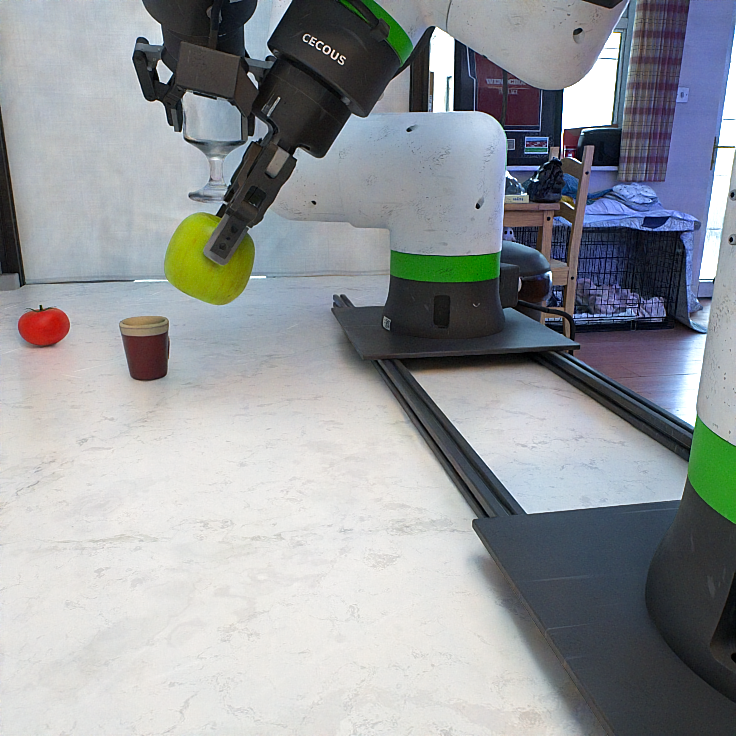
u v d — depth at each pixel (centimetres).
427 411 58.9
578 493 48.9
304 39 52.8
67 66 122.0
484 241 79.0
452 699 30.3
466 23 52.9
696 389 294.8
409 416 62.6
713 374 27.9
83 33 121.2
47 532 43.7
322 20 52.4
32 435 58.9
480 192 76.9
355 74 53.8
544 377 74.9
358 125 79.7
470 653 33.1
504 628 34.8
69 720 29.1
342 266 140.3
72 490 49.2
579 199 320.4
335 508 46.7
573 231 324.5
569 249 327.9
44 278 130.4
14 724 28.9
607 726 25.7
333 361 80.6
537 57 51.8
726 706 26.4
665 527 39.3
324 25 52.4
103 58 122.6
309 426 61.0
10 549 41.7
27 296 118.0
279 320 101.0
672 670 28.3
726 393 26.8
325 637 34.1
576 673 28.1
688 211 446.5
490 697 30.4
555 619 31.4
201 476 51.4
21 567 39.9
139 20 121.3
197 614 35.8
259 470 52.4
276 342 88.9
